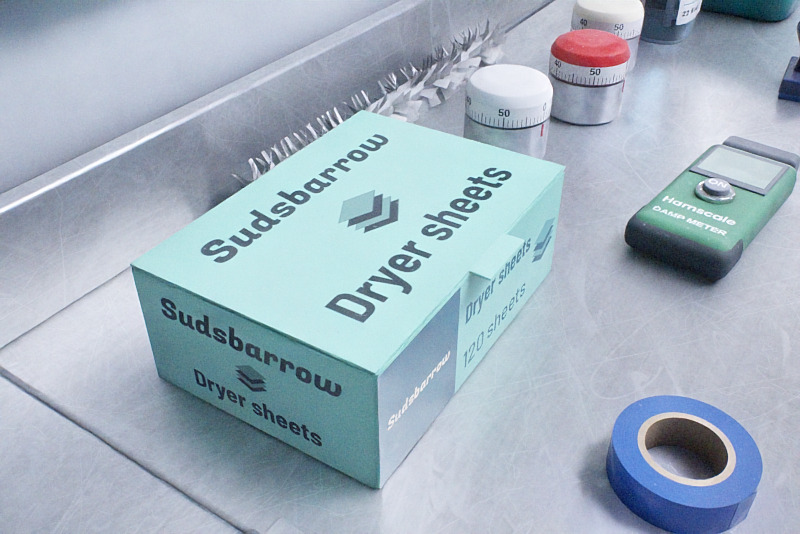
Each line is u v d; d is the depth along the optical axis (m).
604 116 0.624
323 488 0.346
